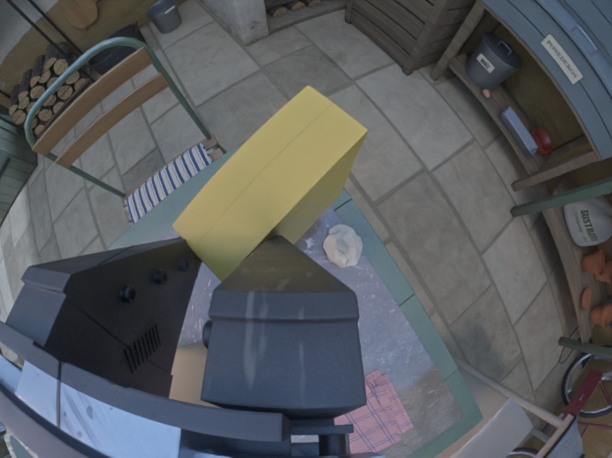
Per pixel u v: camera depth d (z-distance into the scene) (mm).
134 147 1182
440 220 1142
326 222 378
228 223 108
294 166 109
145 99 435
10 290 1053
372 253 374
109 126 427
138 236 373
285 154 110
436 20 780
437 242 1129
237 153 111
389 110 1211
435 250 1124
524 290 1098
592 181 804
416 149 1185
